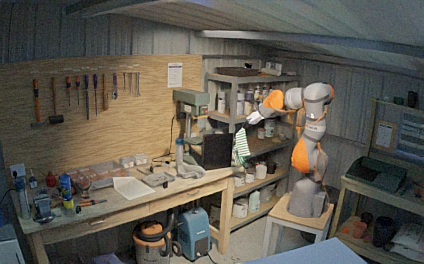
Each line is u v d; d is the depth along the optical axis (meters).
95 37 2.207
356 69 2.856
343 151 3.127
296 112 3.432
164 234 2.382
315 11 1.343
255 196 3.346
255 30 2.310
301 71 3.416
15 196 1.813
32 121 1.966
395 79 2.585
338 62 2.935
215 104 3.177
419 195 2.105
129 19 2.372
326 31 1.782
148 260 2.380
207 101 2.565
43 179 2.097
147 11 2.066
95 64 2.206
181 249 2.723
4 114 1.807
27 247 2.108
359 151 2.990
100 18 2.195
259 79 2.890
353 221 2.877
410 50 1.441
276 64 3.271
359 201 3.024
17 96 1.852
